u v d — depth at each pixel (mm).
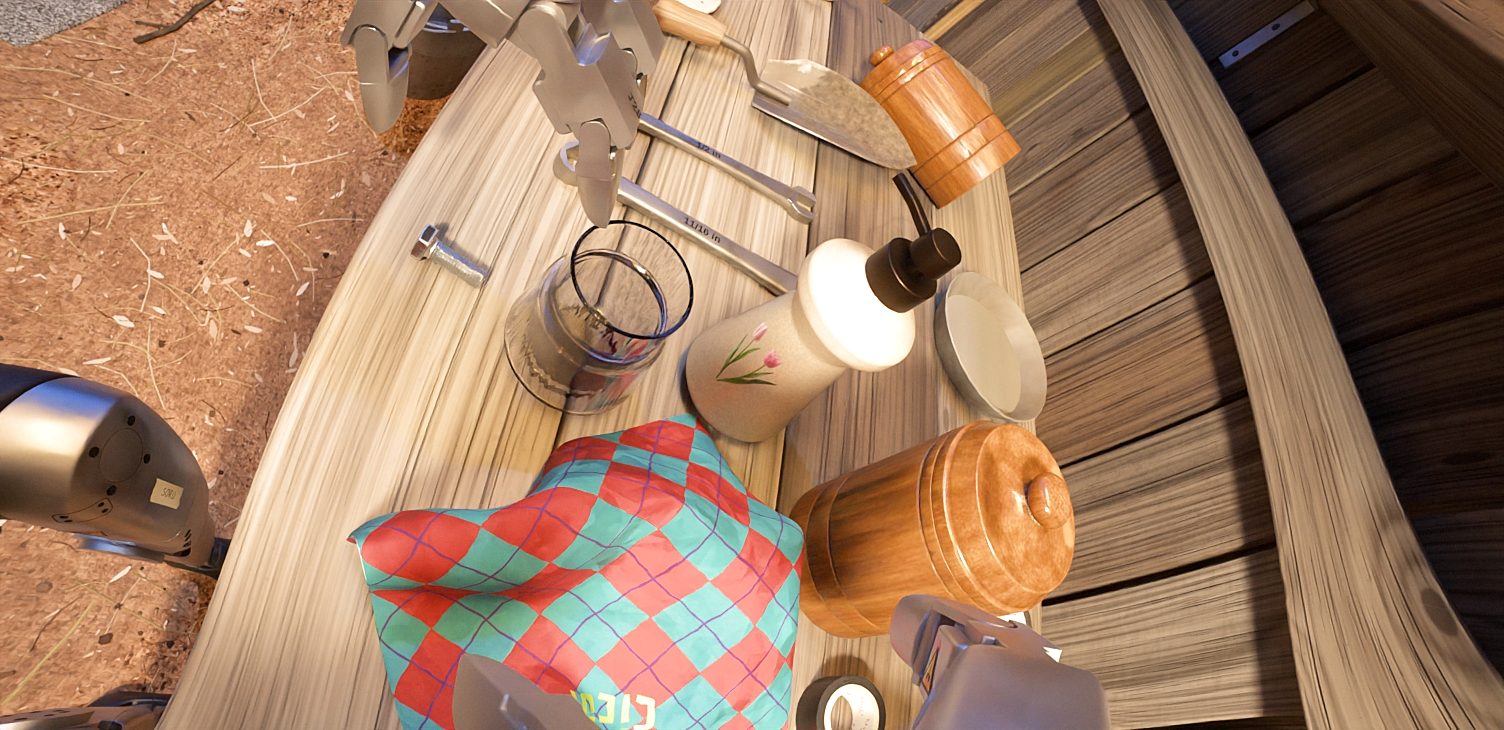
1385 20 376
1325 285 454
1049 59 905
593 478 286
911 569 314
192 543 485
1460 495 339
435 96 1328
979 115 557
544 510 259
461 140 367
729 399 367
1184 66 619
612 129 226
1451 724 291
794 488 416
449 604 274
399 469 289
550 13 189
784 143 536
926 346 543
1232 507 478
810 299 304
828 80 553
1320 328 419
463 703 128
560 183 398
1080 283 727
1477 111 330
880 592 334
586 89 213
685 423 381
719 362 366
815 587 370
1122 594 543
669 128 455
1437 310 379
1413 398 374
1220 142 554
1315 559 370
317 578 249
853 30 693
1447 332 370
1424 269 392
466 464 309
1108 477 608
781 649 334
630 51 258
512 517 250
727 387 364
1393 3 346
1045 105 884
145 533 383
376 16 208
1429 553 340
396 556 223
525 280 362
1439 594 309
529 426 335
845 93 558
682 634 315
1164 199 649
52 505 306
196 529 473
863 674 394
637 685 309
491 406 326
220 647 214
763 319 348
